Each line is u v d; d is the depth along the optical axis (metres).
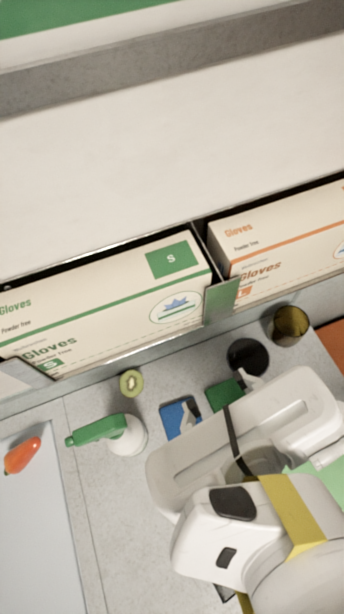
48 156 0.241
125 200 0.305
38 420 0.675
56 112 0.218
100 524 0.584
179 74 0.227
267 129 0.298
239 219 0.365
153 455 0.325
